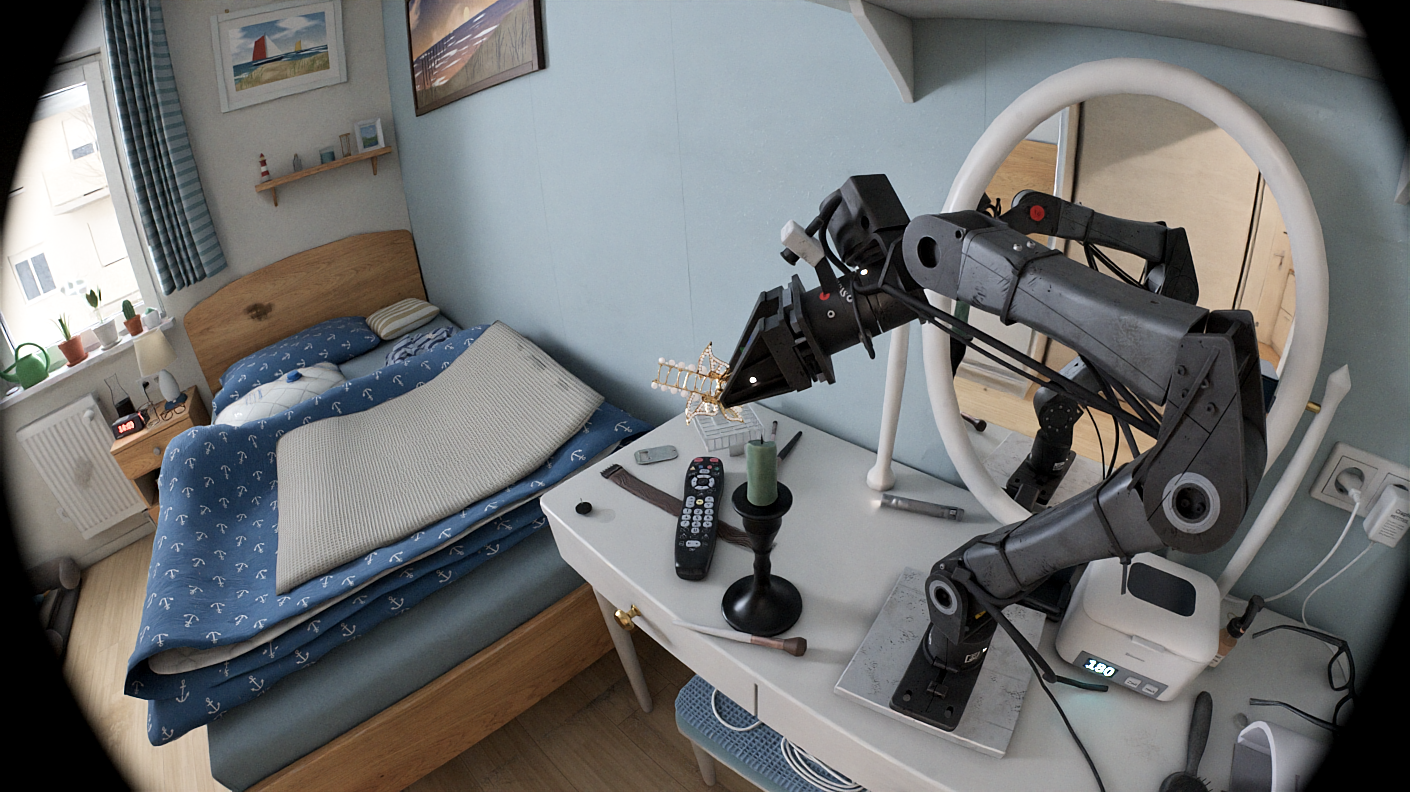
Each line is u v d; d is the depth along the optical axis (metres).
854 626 0.539
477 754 0.969
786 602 0.565
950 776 0.358
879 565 0.617
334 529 0.865
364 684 0.659
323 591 0.722
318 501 0.940
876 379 0.791
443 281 2.155
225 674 0.535
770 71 0.701
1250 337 0.198
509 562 0.930
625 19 0.844
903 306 0.431
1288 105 0.270
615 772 0.962
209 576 0.690
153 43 0.968
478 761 0.952
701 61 0.775
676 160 0.904
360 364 1.776
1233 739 0.282
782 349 0.446
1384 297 0.246
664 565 0.644
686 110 0.841
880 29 0.480
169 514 0.753
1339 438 0.313
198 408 1.544
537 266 1.425
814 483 0.771
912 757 0.385
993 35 0.472
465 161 1.552
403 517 0.931
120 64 0.891
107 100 1.028
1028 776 0.336
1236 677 0.340
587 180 1.111
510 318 1.706
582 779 0.940
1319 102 0.244
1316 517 0.345
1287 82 0.262
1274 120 0.288
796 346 0.442
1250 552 0.365
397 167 2.144
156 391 1.457
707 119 0.819
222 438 0.998
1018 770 0.345
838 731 0.427
